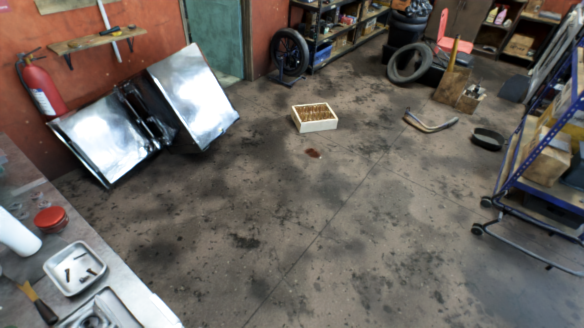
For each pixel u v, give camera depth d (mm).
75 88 2146
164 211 2161
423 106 3538
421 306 1763
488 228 2231
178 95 2164
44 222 956
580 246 2160
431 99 3680
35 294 831
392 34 4078
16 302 820
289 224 2144
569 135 2268
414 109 3472
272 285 1802
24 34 1786
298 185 2440
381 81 3966
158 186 2337
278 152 2737
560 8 4276
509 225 2265
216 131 2419
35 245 925
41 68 1836
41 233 980
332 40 4288
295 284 1815
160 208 2179
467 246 2099
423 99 3667
